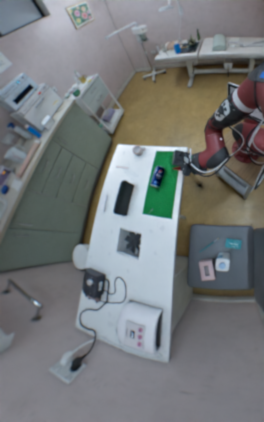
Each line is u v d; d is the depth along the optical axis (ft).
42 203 2.241
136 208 2.245
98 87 5.011
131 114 7.026
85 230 3.594
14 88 1.942
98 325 0.890
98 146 4.915
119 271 1.523
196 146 5.831
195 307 2.161
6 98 1.760
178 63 9.257
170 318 1.153
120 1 5.461
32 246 1.624
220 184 4.918
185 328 1.423
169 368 0.653
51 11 2.779
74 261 2.175
